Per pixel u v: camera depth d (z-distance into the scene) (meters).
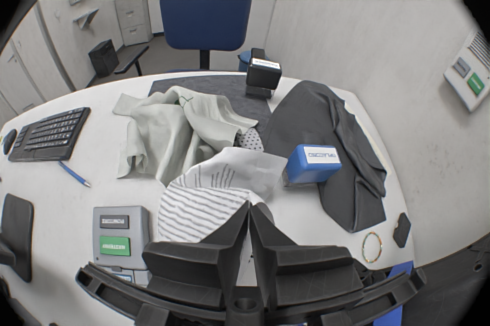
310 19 0.589
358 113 0.382
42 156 0.178
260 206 0.138
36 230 0.120
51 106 0.266
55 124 0.218
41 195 0.156
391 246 0.207
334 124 0.326
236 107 0.308
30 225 0.113
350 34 0.383
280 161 0.176
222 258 0.050
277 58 1.105
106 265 0.131
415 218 0.223
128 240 0.152
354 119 0.353
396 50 0.232
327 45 0.527
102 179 0.208
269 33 1.211
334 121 0.327
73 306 0.087
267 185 0.193
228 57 1.471
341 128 0.304
